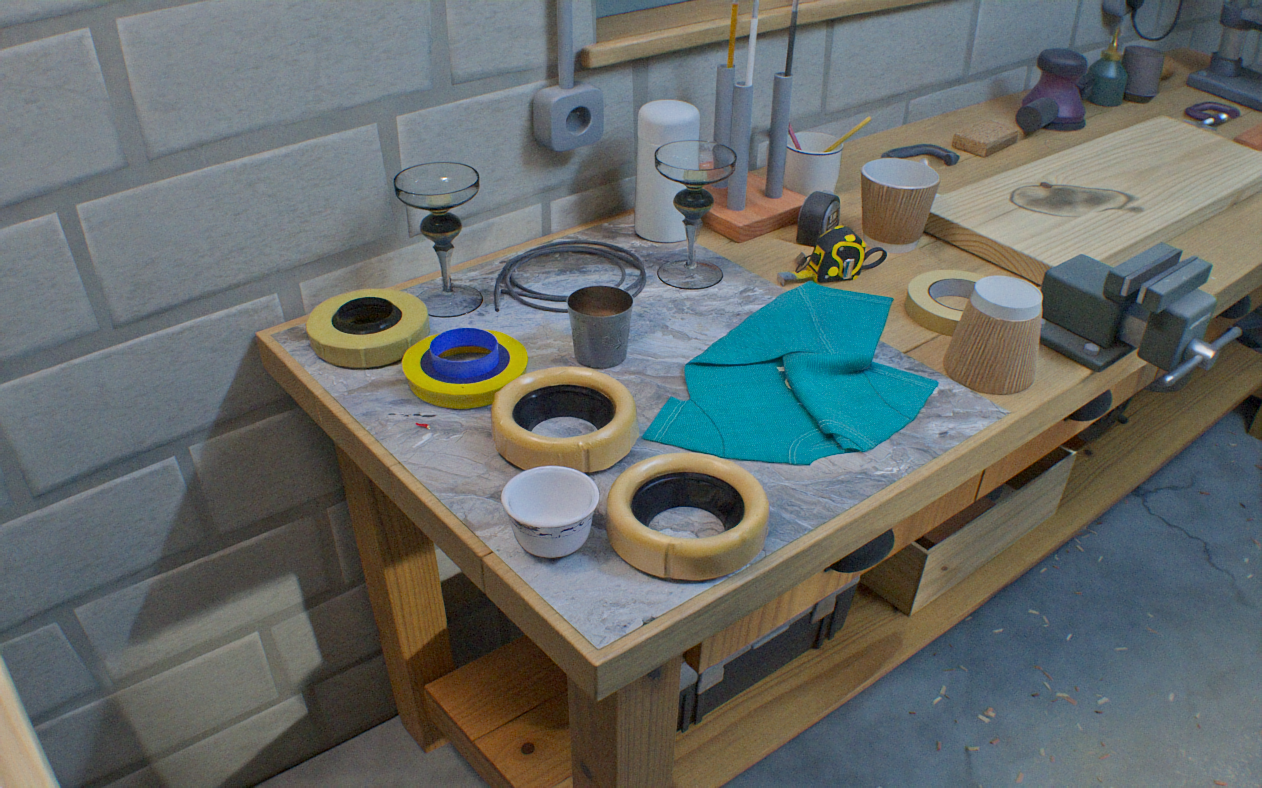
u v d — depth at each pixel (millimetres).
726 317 1273
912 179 1421
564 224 1466
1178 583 2052
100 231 1071
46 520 1201
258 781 1682
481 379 1125
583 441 1007
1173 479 2326
